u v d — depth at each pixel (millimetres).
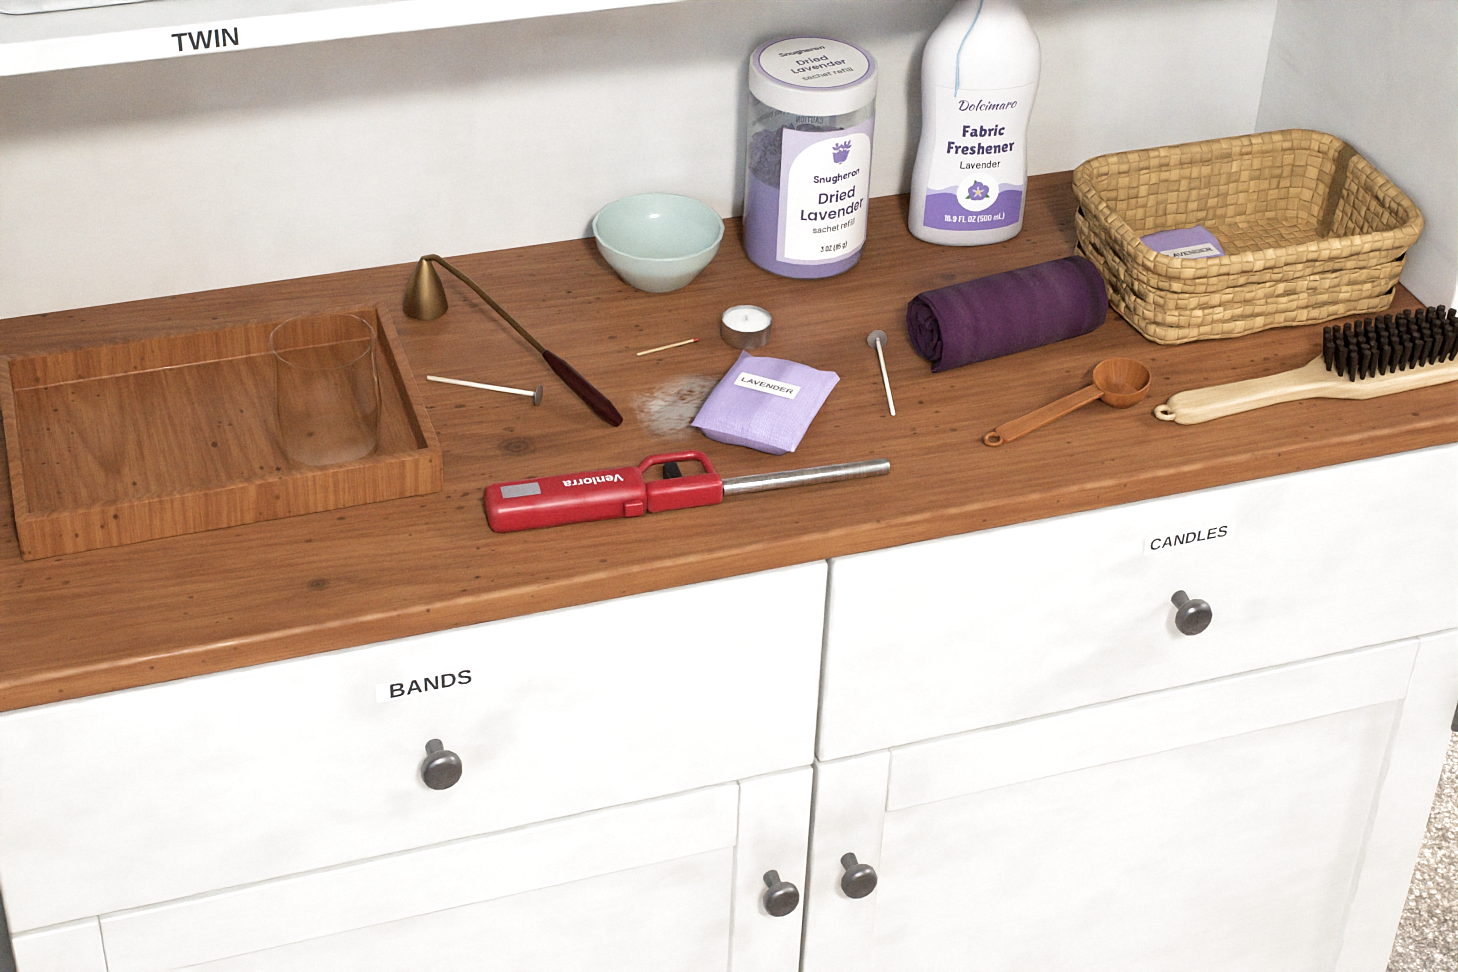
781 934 1655
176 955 1476
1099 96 1832
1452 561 1671
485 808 1493
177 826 1417
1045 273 1624
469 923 1557
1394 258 1665
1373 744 1771
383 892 1505
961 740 1605
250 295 1664
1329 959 1908
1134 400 1570
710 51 1695
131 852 1417
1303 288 1650
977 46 1665
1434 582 1678
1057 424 1565
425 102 1643
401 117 1643
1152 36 1817
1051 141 1840
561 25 1644
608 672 1464
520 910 1567
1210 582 1600
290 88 1603
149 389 1550
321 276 1689
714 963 1661
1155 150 1733
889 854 1658
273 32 1265
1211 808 1749
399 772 1452
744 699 1516
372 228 1684
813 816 1605
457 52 1629
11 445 1451
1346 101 1765
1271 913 1847
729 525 1460
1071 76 1812
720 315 1664
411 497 1473
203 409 1533
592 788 1515
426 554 1425
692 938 1639
